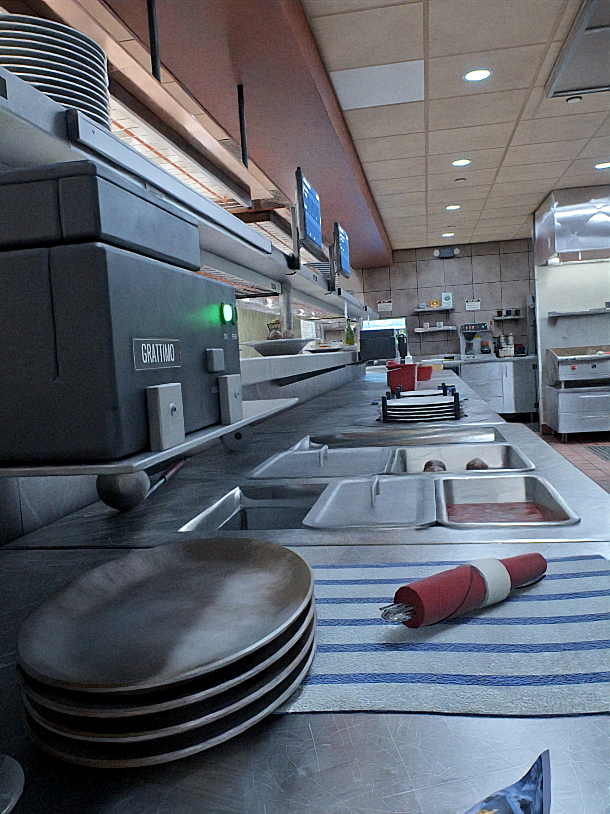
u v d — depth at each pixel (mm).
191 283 383
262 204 2797
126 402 293
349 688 455
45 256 283
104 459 290
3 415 292
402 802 339
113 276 287
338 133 4015
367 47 3342
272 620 465
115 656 424
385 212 7419
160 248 345
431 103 4172
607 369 7193
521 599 594
